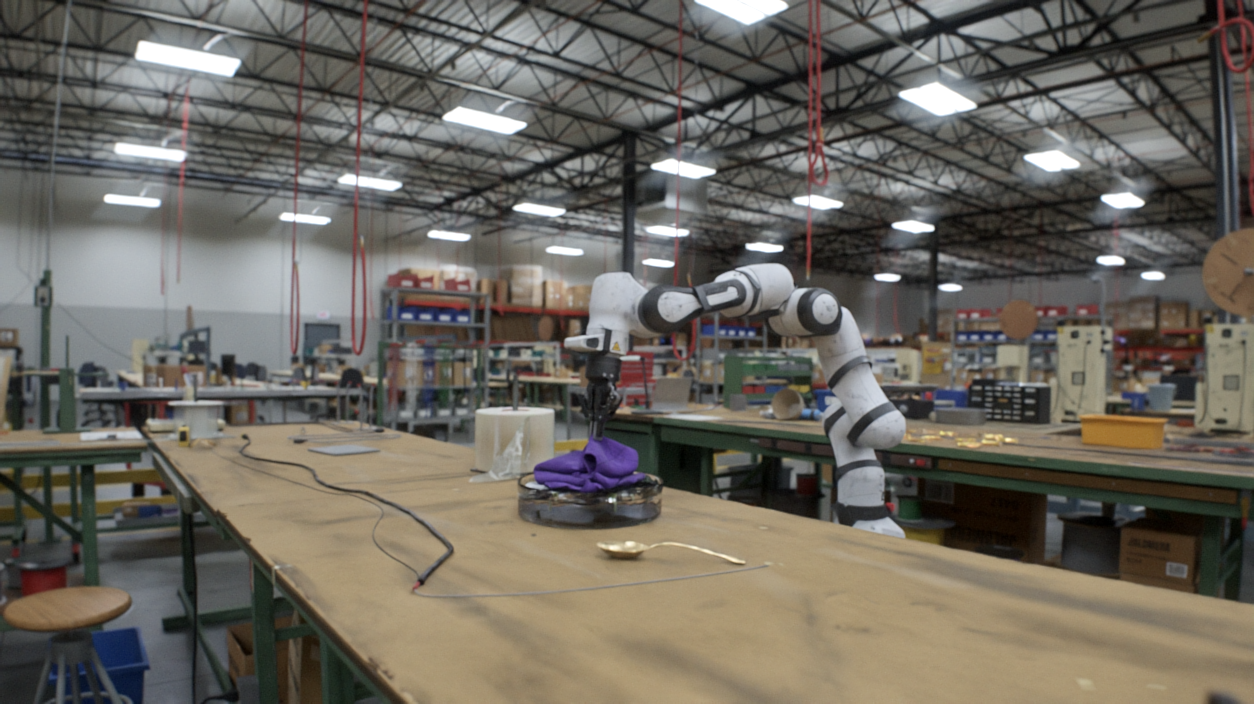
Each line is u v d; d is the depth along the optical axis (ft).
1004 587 3.361
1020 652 2.573
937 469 9.363
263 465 6.994
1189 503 7.120
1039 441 9.946
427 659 2.484
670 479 14.406
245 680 5.964
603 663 2.493
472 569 3.582
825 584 3.425
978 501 10.537
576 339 4.799
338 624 2.777
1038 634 2.746
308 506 4.966
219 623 10.121
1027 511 9.992
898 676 2.395
